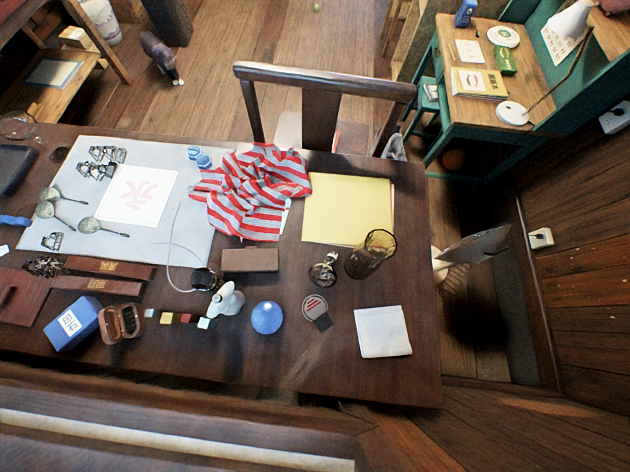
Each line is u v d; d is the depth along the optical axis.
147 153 0.770
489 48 1.278
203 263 0.644
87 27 1.558
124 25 2.254
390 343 0.580
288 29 2.286
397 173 0.770
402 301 0.624
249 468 0.346
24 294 0.597
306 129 0.809
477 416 0.619
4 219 0.639
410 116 1.911
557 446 0.477
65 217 0.682
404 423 0.516
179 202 0.704
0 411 0.377
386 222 0.699
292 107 1.912
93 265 0.614
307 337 0.586
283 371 0.558
